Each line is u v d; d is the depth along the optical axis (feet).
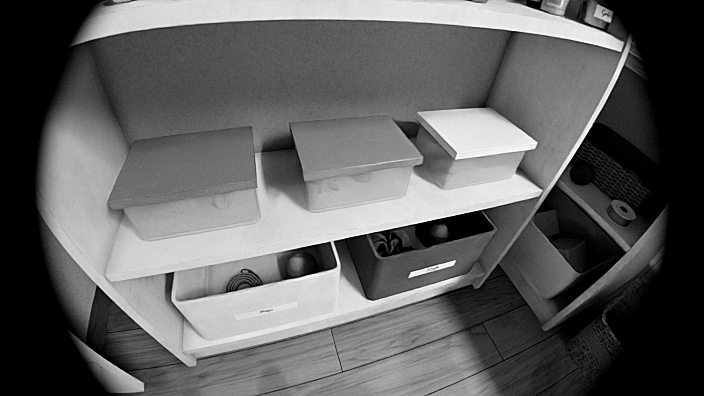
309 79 1.809
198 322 1.810
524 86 1.998
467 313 2.734
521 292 2.910
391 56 1.871
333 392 2.145
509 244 2.418
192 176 1.306
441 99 2.240
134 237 1.406
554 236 3.258
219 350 2.240
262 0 0.737
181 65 1.505
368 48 1.788
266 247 1.448
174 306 2.022
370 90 1.997
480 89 2.290
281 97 1.831
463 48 1.985
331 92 1.916
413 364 2.350
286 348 2.374
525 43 1.908
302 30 1.595
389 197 1.799
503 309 2.781
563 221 3.124
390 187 1.874
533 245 2.721
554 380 2.244
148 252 1.349
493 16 0.969
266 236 1.496
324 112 2.002
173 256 1.350
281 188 1.785
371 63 1.863
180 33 1.396
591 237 2.802
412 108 2.214
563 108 1.730
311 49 1.685
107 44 1.286
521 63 1.980
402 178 1.956
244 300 1.787
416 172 2.020
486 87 2.294
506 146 1.743
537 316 2.718
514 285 3.002
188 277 1.966
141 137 1.692
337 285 2.058
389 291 2.381
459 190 1.906
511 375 2.293
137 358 2.134
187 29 1.395
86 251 1.112
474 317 2.705
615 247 2.545
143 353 2.176
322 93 1.901
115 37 1.281
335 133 1.690
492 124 1.955
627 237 1.823
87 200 1.182
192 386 2.053
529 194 1.957
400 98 2.118
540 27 1.054
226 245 1.431
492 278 3.058
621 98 2.425
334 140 1.631
